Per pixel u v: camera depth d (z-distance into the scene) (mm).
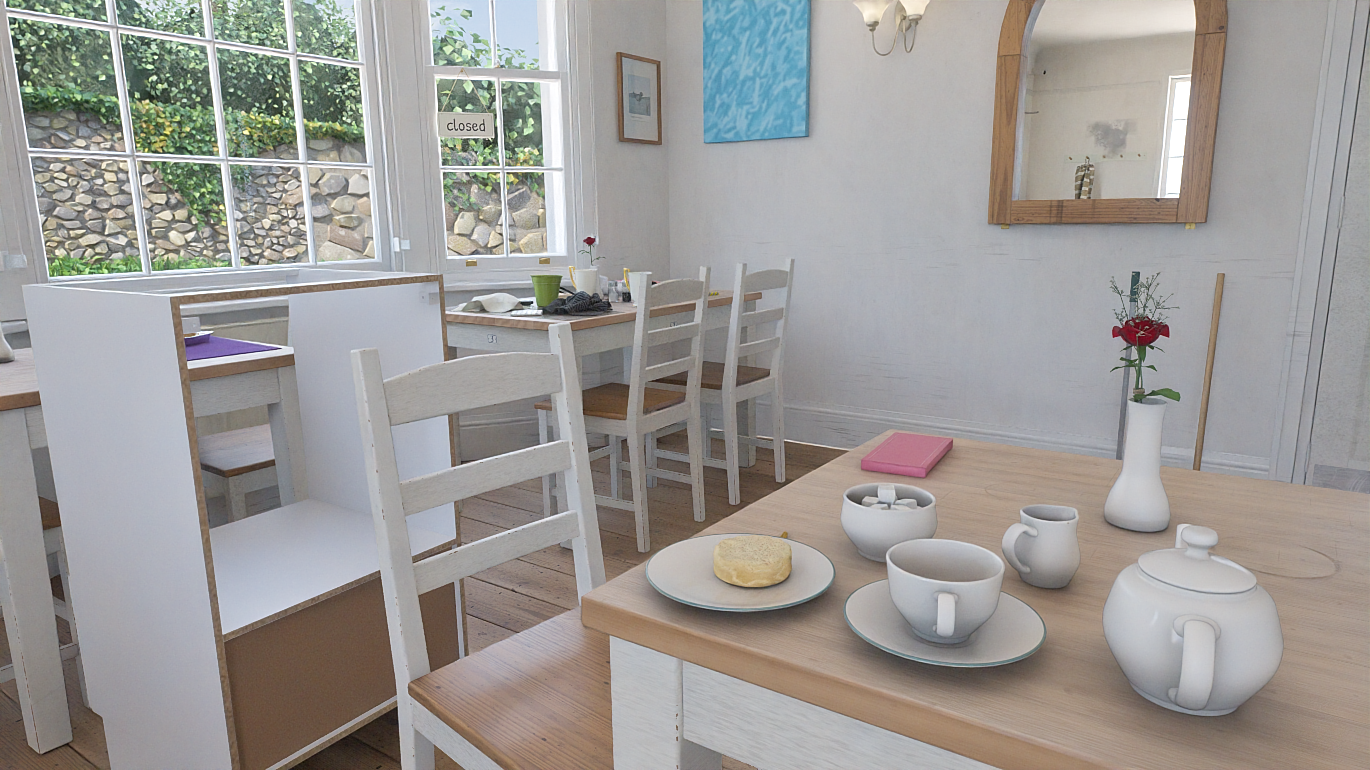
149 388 1341
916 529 781
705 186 4190
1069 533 733
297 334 1960
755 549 757
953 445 1205
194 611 1391
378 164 3506
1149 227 3142
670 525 3034
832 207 3833
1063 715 559
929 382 3716
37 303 1504
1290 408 2975
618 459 3256
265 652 1464
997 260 3467
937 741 572
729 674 664
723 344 4288
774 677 640
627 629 718
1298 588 740
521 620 2334
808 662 628
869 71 3633
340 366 1894
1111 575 771
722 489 3422
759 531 888
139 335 1329
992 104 3377
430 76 3556
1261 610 536
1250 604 537
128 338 1350
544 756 1003
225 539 1792
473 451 3866
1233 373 3071
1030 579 748
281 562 1668
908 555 684
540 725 1064
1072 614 698
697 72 4107
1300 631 665
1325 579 758
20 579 1700
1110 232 3218
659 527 3015
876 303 3792
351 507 1965
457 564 1249
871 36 3602
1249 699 574
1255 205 2949
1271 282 2961
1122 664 576
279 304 3110
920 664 624
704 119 4077
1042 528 734
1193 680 508
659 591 714
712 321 3351
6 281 2484
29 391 1667
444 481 1234
